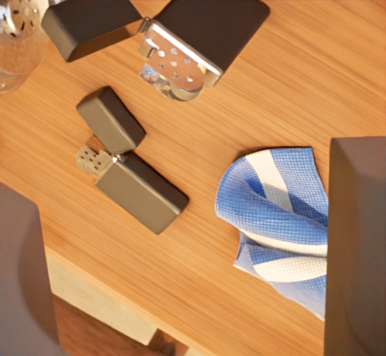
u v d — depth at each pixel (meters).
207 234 0.414
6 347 0.064
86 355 0.629
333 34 0.294
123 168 0.393
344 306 0.117
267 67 0.320
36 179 0.459
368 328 0.107
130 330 2.186
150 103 0.369
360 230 0.104
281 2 0.296
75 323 0.642
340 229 0.119
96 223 0.459
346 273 0.115
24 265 0.083
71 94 0.392
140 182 0.394
